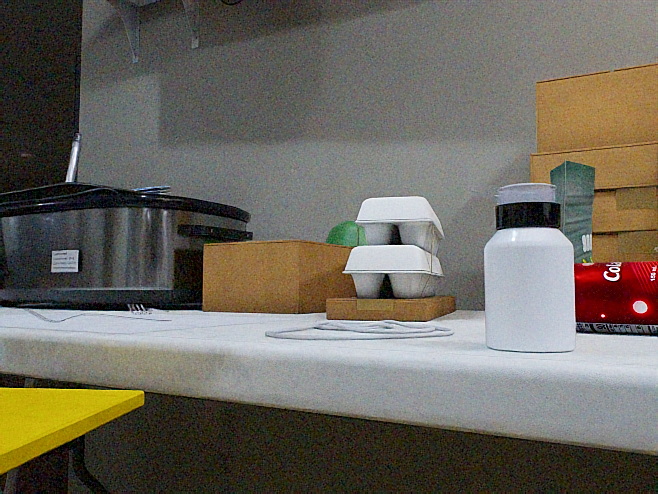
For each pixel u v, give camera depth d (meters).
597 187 0.806
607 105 0.857
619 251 0.795
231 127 1.511
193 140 1.570
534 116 1.153
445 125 1.238
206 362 0.449
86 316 0.832
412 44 1.285
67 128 4.936
